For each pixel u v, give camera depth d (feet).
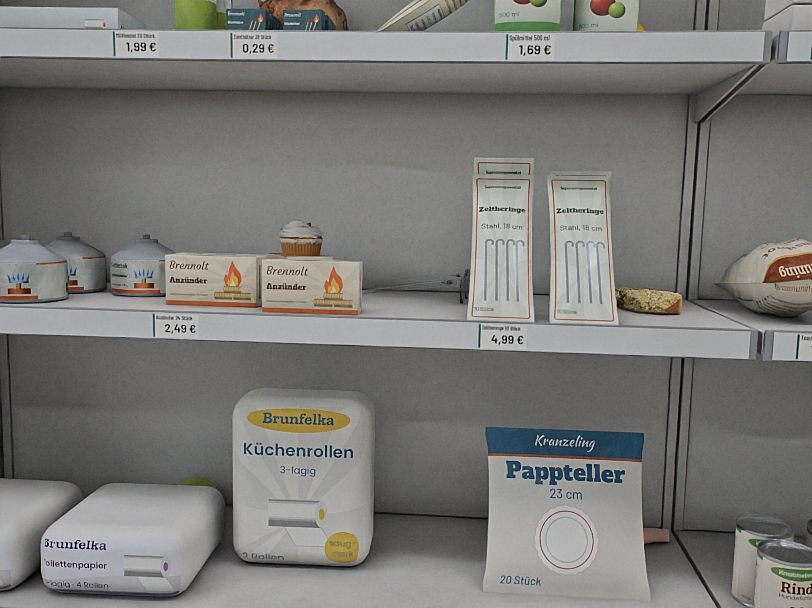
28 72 3.966
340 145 4.420
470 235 4.424
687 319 3.551
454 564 4.028
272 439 3.834
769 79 3.705
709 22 4.170
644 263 4.365
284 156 4.453
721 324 3.417
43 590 3.696
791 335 3.212
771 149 4.237
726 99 3.832
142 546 3.554
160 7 4.406
